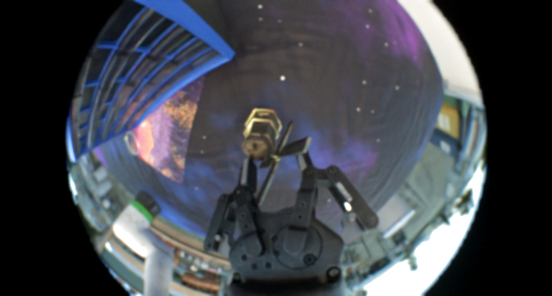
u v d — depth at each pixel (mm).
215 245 72
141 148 251
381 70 204
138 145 241
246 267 54
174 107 218
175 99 212
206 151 268
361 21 156
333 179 84
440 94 208
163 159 269
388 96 230
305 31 177
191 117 232
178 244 672
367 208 59
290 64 206
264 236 70
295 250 52
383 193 380
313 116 248
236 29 170
